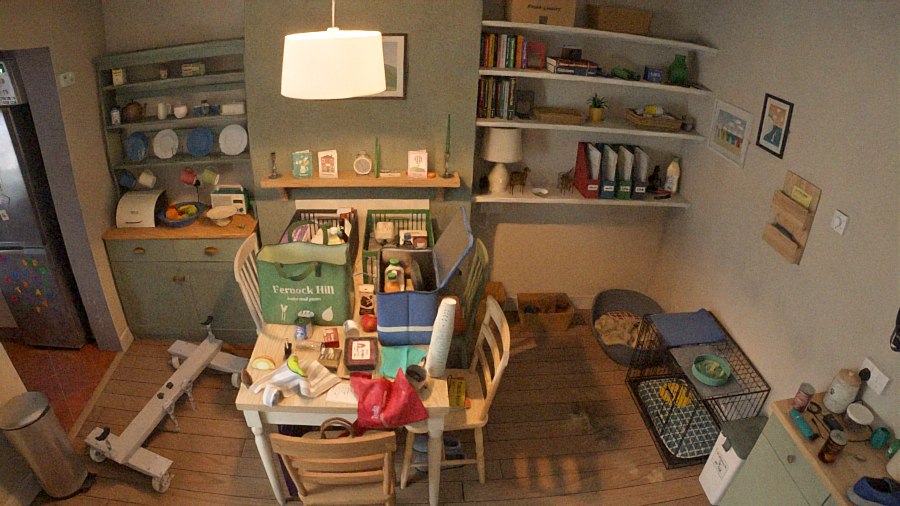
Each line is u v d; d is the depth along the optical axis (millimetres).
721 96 2833
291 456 1669
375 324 2326
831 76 1872
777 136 2322
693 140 3216
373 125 2817
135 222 2882
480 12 2572
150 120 2815
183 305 3125
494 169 3179
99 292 2868
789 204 2190
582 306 3943
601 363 3376
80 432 2401
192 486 2251
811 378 2059
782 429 1765
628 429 2833
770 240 2352
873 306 1692
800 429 1660
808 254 2127
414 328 2224
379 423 1900
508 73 2792
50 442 1880
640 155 3245
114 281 3019
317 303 2292
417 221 3018
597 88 3166
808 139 2085
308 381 1927
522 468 2575
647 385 2851
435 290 2156
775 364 2355
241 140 3050
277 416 1960
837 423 1644
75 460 2040
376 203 3021
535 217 3565
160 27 2681
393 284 2338
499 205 3462
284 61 1633
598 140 3336
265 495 2286
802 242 2158
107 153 2864
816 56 1952
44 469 1885
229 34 2779
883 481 1330
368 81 1655
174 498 2160
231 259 3004
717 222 2965
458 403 2350
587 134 3310
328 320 2338
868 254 1727
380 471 1791
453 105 2805
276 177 2788
